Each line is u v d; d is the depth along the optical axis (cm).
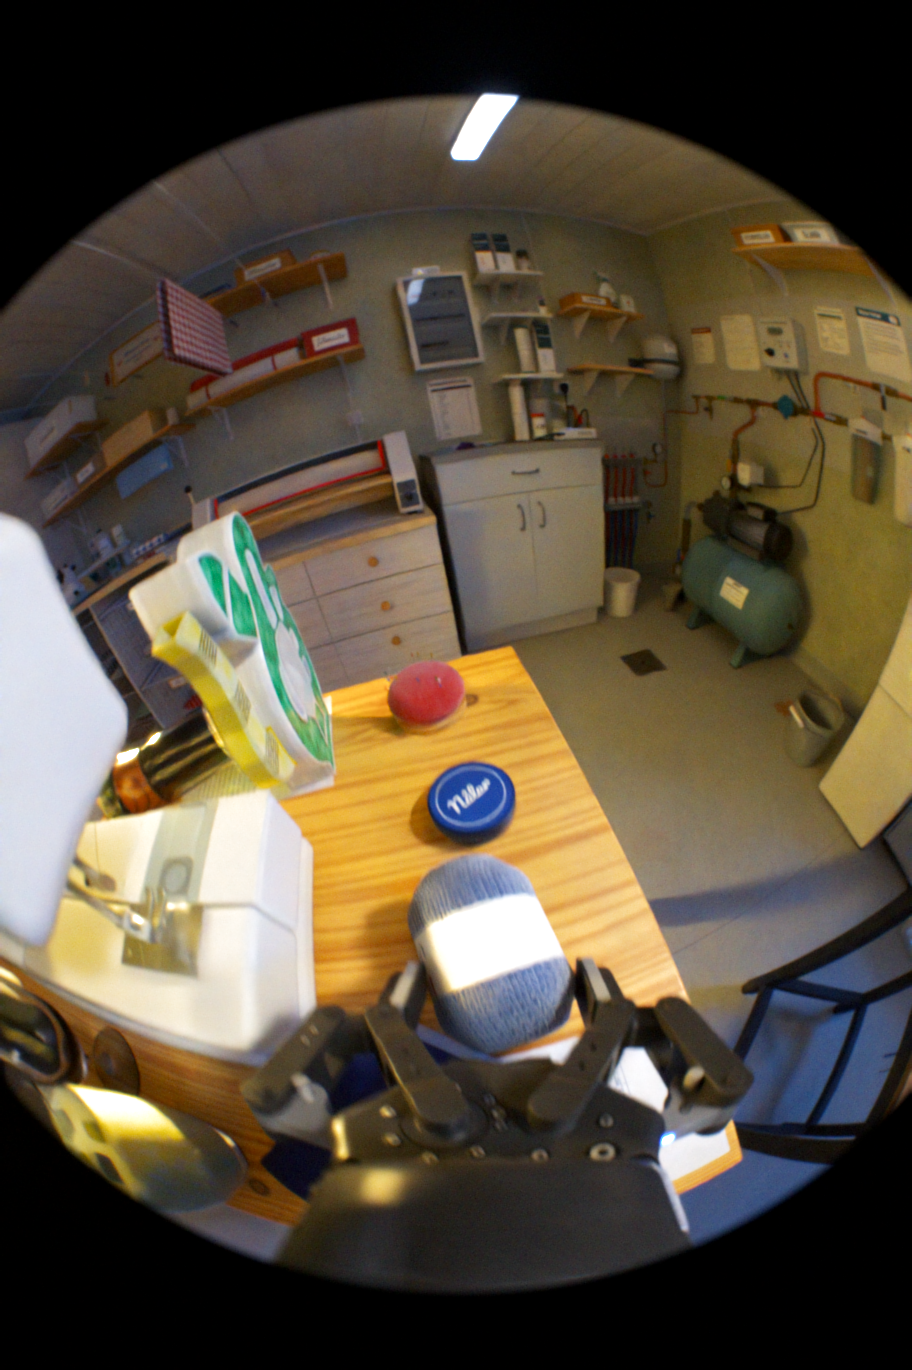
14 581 5.0
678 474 169.7
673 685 135.8
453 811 23.8
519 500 130.6
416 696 31.1
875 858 57.3
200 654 15.1
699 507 140.3
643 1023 8.4
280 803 29.0
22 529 5.2
